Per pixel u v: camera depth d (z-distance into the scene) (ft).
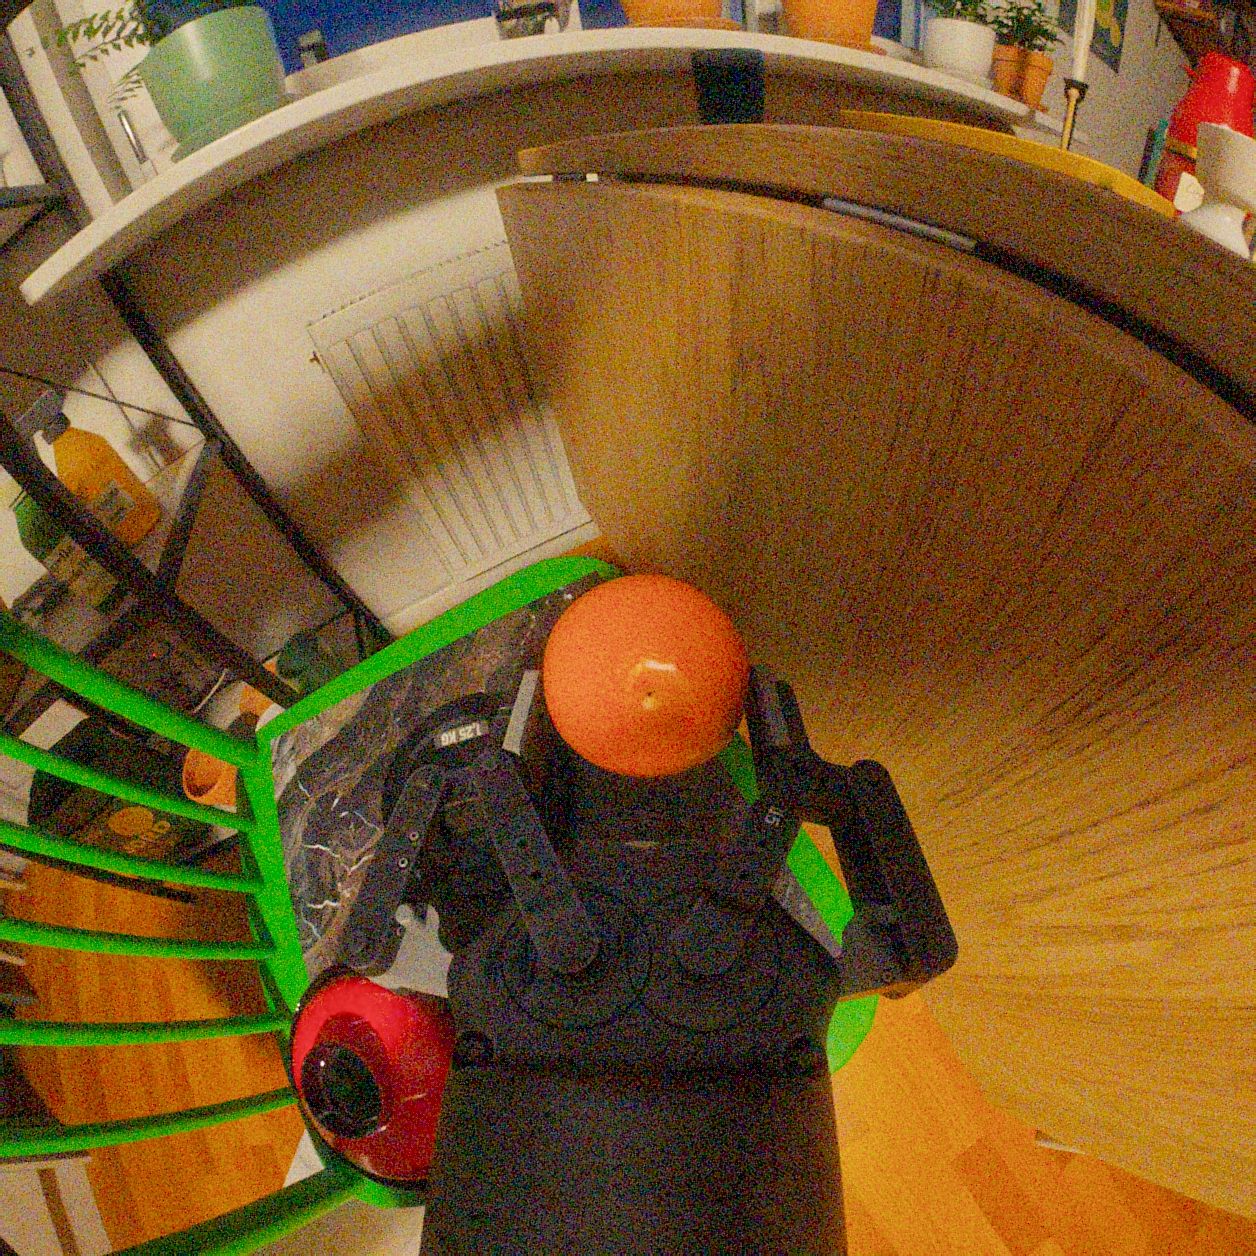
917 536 0.452
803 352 0.465
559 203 0.751
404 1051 0.469
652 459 1.050
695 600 0.472
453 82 0.829
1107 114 1.726
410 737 0.996
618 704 0.447
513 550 2.769
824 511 0.585
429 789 0.394
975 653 0.441
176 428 1.502
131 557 0.894
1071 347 0.213
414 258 1.597
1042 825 0.416
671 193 0.499
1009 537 0.343
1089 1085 0.373
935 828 0.640
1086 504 0.260
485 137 1.315
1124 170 2.318
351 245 1.419
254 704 2.393
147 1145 1.107
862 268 0.332
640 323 0.760
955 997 0.753
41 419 0.733
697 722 0.450
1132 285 0.191
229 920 2.101
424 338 1.647
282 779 1.023
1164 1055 0.243
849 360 0.413
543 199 0.799
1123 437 0.210
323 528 2.326
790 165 0.396
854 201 0.367
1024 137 1.932
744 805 0.894
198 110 0.509
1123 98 1.550
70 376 1.019
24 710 0.840
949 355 0.310
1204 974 0.208
